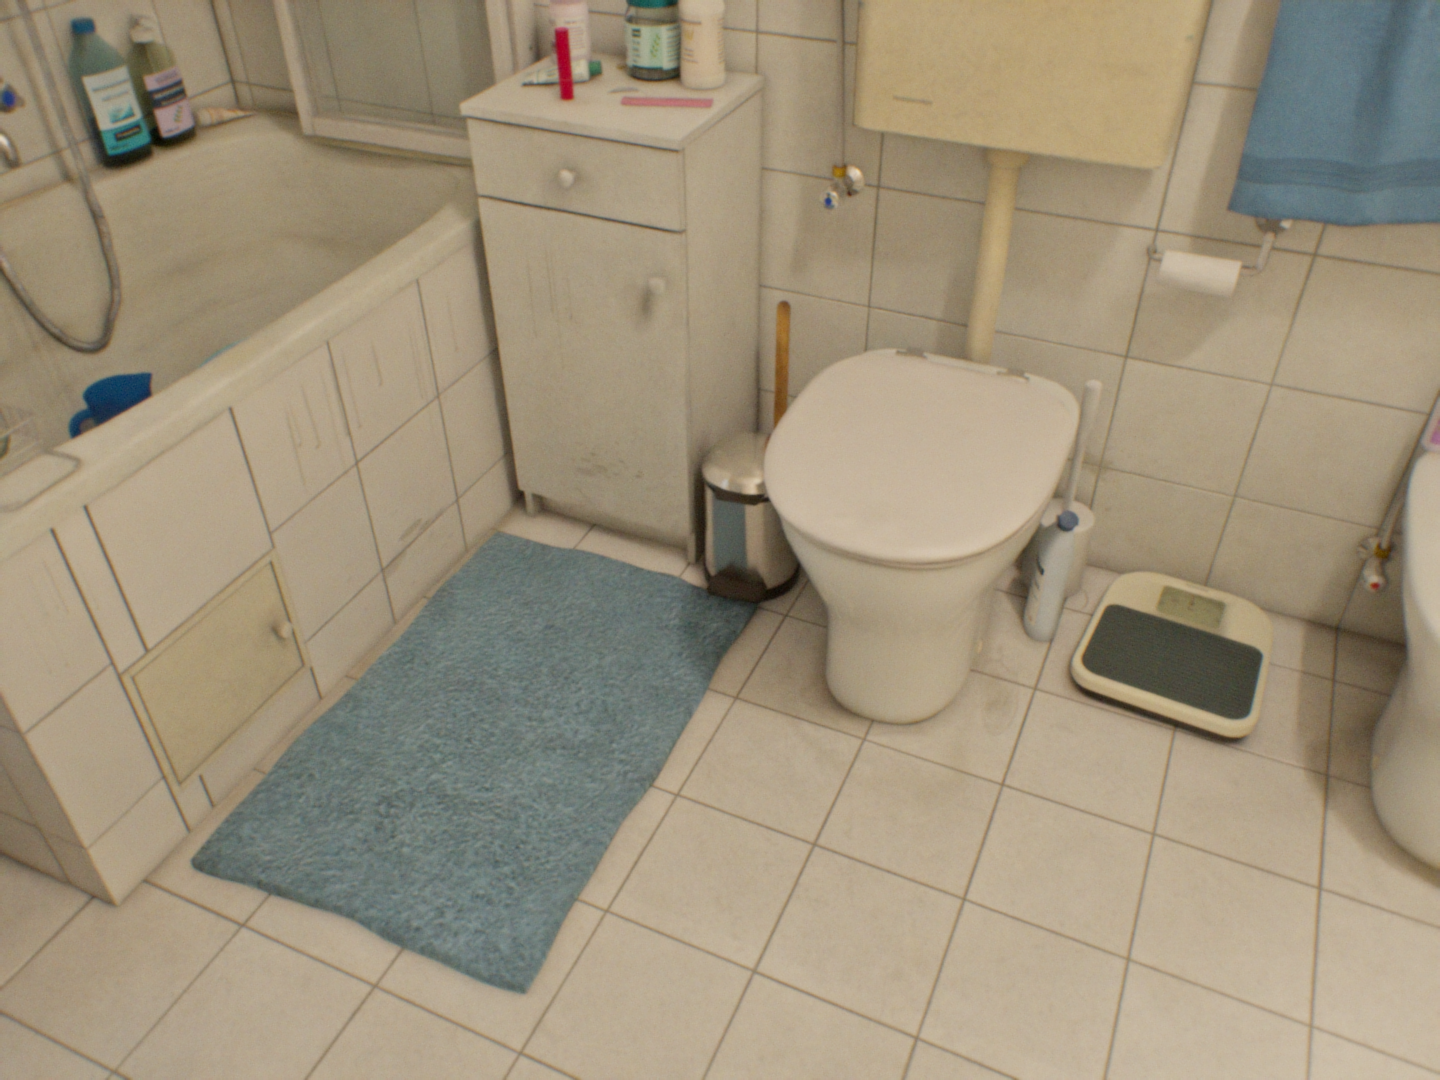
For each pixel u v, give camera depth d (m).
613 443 1.942
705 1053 1.359
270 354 1.513
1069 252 1.738
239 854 1.564
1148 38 1.401
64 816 1.414
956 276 1.834
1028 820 1.614
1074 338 1.811
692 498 1.958
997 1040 1.369
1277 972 1.435
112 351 2.034
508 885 1.529
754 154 1.824
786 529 1.501
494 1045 1.370
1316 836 1.591
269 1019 1.398
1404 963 1.444
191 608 1.502
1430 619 1.344
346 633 1.814
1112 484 1.929
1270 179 1.480
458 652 1.868
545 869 1.545
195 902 1.526
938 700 1.742
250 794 1.642
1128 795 1.647
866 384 1.641
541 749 1.708
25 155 1.891
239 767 1.666
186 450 1.428
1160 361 1.775
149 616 1.442
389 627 1.916
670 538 2.081
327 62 2.107
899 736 1.735
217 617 1.547
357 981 1.435
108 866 1.487
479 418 2.002
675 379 1.810
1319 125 1.428
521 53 1.873
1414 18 1.316
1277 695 1.795
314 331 1.574
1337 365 1.671
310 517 1.668
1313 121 1.428
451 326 1.860
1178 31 1.384
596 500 2.037
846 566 1.438
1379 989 1.418
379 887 1.525
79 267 1.948
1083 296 1.767
